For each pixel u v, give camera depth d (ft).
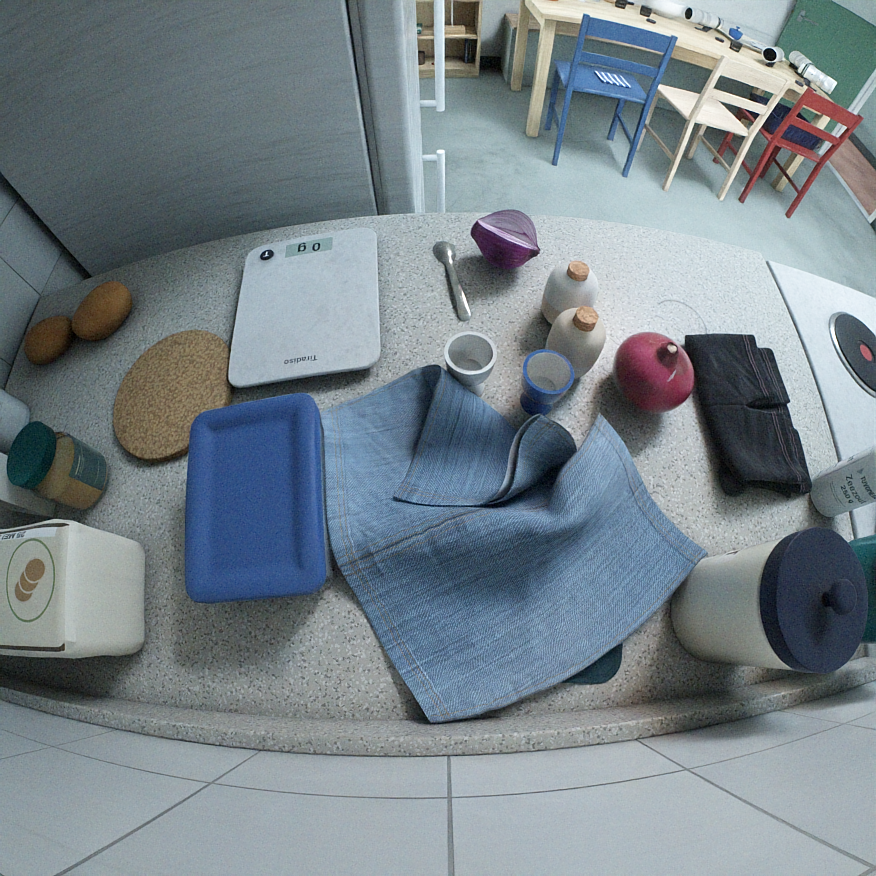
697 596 1.101
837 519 1.313
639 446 1.361
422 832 0.589
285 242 1.486
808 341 1.477
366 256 1.458
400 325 1.454
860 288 5.343
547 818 0.615
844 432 1.385
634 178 5.602
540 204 5.361
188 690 1.198
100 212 1.501
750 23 4.018
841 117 3.139
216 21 0.765
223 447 1.129
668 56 3.246
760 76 2.999
